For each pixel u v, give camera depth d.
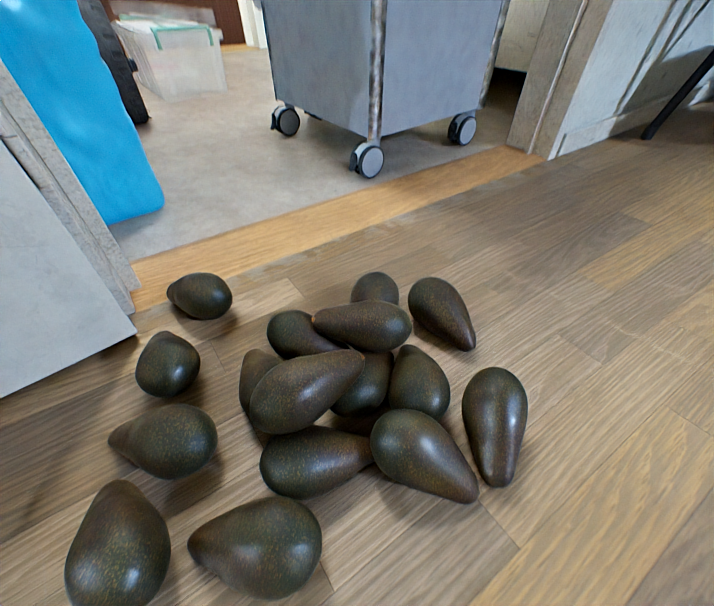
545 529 0.312
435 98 0.812
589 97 0.860
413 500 0.328
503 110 1.214
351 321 0.382
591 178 0.823
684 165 0.863
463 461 0.314
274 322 0.412
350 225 0.670
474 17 0.755
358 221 0.679
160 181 0.820
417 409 0.342
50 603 0.281
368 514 0.320
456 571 0.290
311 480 0.293
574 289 0.542
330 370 0.307
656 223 0.677
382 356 0.397
